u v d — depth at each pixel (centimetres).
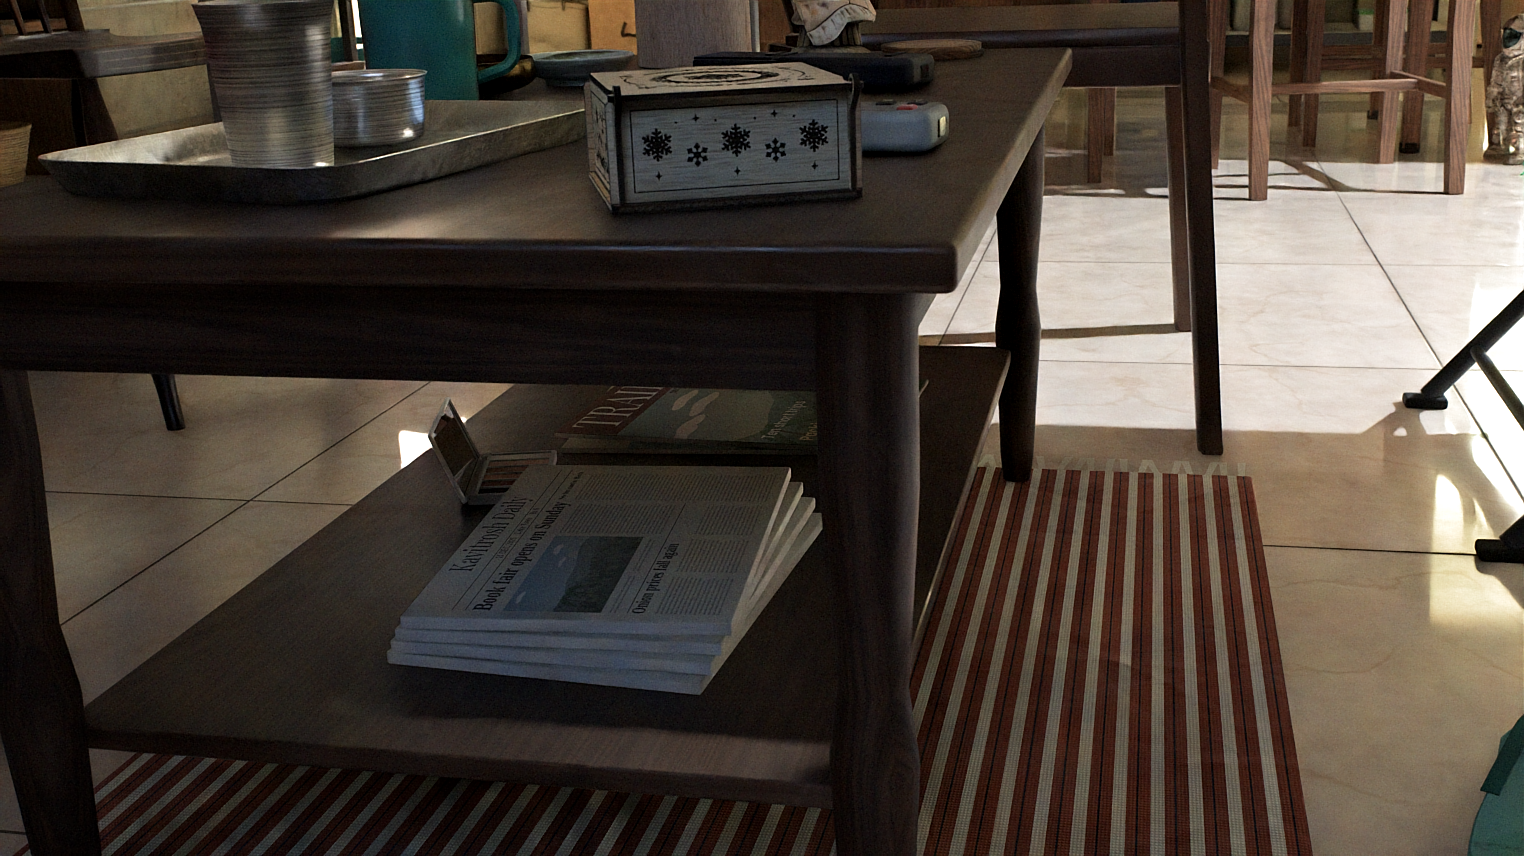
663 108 73.9
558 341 74.7
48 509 166.0
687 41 144.1
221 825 104.9
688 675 90.4
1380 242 269.9
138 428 192.3
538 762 83.3
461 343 75.7
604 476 115.9
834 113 75.5
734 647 95.1
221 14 83.5
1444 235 273.5
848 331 70.1
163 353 79.3
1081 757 109.4
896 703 76.1
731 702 88.8
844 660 75.7
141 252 73.7
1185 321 217.8
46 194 86.9
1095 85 165.7
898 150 89.6
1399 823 101.2
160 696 92.0
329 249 71.6
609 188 78.3
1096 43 165.5
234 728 87.9
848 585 74.0
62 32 216.2
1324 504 154.7
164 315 78.6
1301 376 196.2
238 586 144.6
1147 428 178.9
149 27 406.2
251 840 103.0
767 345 72.6
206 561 150.6
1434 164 345.0
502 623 92.8
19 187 89.8
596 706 88.9
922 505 117.2
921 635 98.4
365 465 176.0
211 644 98.5
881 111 89.5
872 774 76.4
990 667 122.8
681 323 73.1
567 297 73.9
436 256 70.7
